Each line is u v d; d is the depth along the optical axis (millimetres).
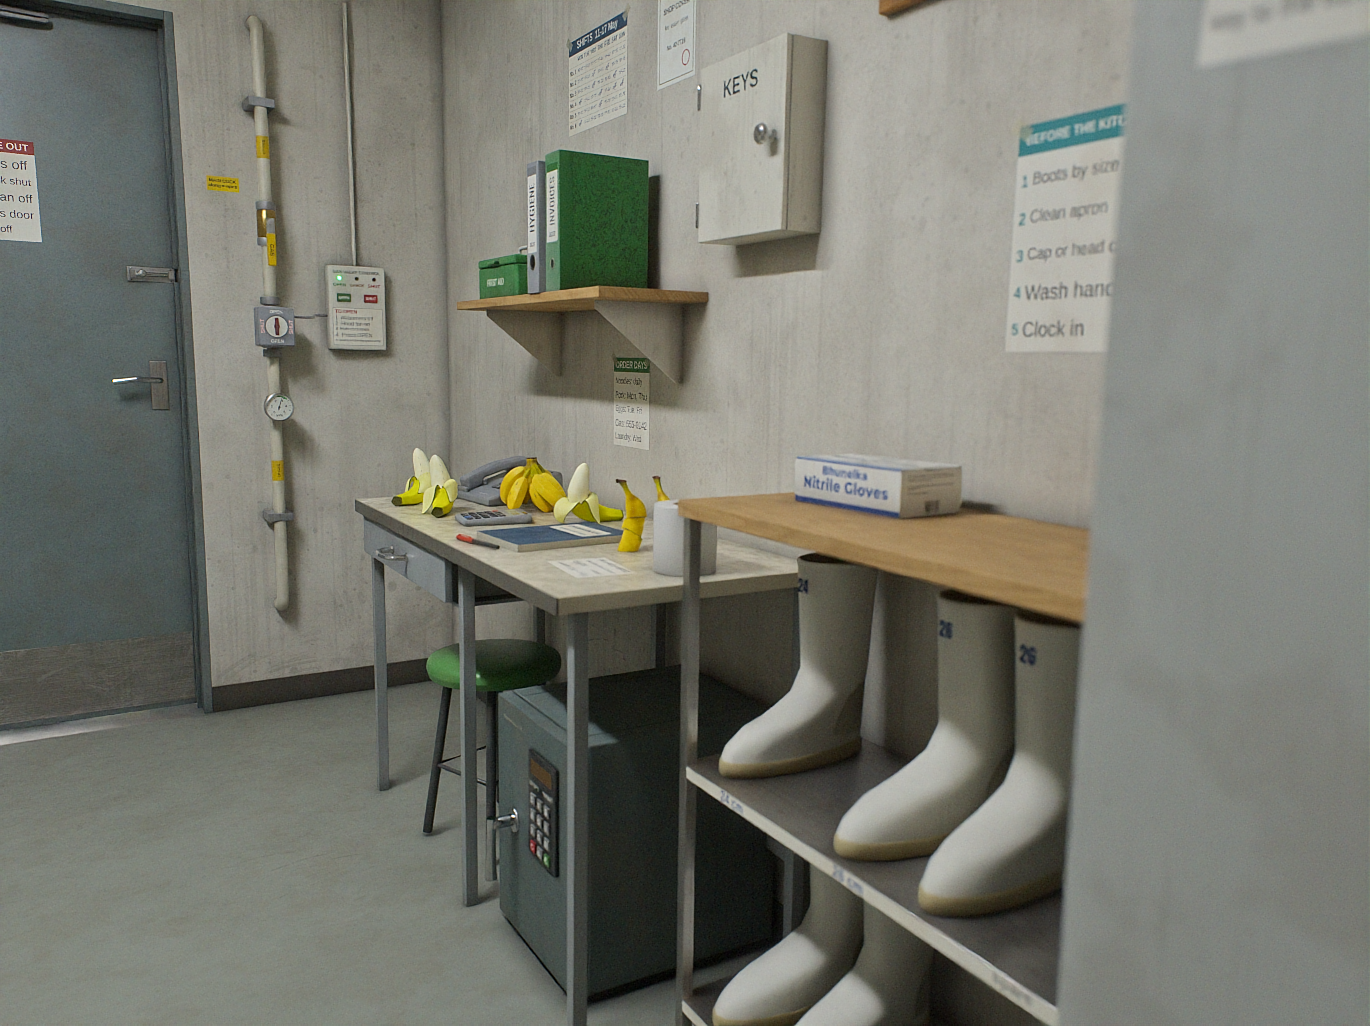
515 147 2860
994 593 1038
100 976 1881
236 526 3200
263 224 3032
